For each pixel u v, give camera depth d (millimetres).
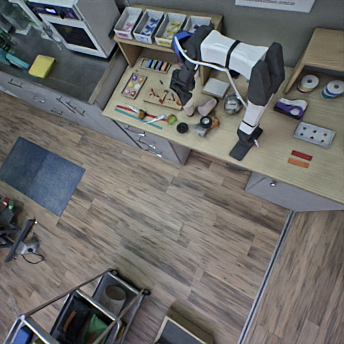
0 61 1231
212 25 806
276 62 444
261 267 1406
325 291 1288
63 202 1926
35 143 2209
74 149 2056
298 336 1268
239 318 1367
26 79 1131
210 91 937
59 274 1771
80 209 1873
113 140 1964
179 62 1021
